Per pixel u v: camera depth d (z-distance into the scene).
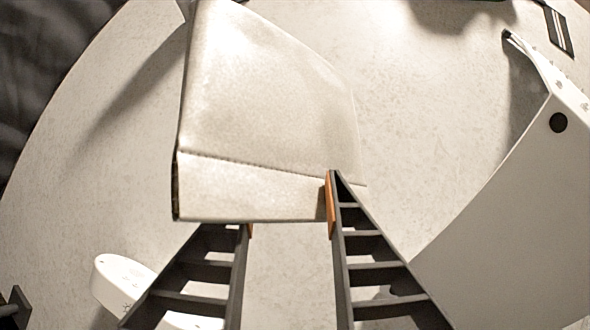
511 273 0.177
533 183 0.139
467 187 0.277
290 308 0.261
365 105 0.304
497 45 0.319
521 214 0.152
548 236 0.146
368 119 0.300
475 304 0.211
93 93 0.336
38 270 0.279
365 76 0.312
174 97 0.321
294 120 0.106
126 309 0.189
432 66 0.312
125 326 0.058
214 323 0.223
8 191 0.313
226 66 0.084
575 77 0.302
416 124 0.296
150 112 0.319
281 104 0.101
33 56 0.275
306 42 0.327
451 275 0.208
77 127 0.325
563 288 0.154
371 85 0.309
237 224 0.105
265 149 0.094
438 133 0.292
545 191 0.136
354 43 0.324
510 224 0.160
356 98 0.306
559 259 0.147
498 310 0.201
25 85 0.287
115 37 0.360
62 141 0.323
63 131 0.326
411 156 0.288
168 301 0.070
